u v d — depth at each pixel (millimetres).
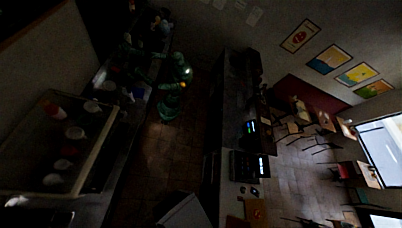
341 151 4469
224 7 2419
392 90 3741
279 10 2380
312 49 2939
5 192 682
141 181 2068
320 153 4312
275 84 3904
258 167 1651
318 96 4137
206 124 2840
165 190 2147
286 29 2639
